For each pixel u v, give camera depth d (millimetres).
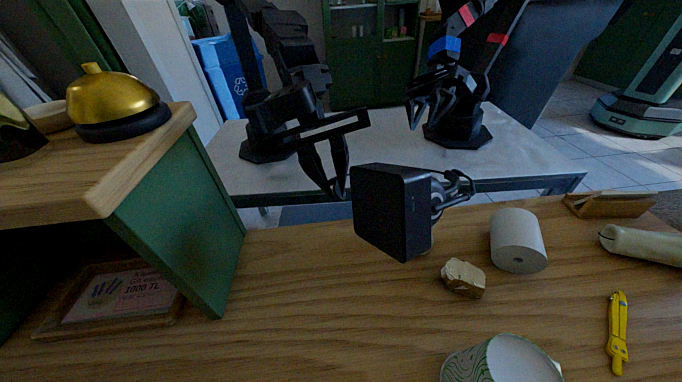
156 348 302
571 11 1213
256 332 309
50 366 294
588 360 266
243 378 273
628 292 319
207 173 327
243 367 281
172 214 248
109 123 212
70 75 1351
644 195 385
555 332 289
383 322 309
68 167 186
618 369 253
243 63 597
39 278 362
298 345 295
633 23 2331
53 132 241
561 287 329
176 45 1384
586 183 1535
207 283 298
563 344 279
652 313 298
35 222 166
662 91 1722
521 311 309
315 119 297
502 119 828
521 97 1515
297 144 326
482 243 392
